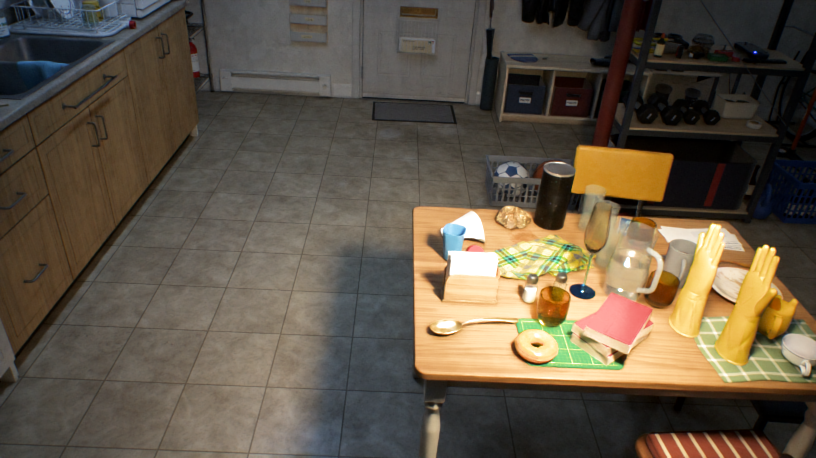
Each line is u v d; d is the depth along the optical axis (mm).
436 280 1737
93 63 2726
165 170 3839
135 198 3268
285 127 4537
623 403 2378
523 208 3676
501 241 1935
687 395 1527
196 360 2447
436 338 1528
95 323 2600
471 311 1627
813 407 1552
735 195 3600
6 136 2158
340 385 2376
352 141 4386
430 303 1646
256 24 4852
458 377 1430
